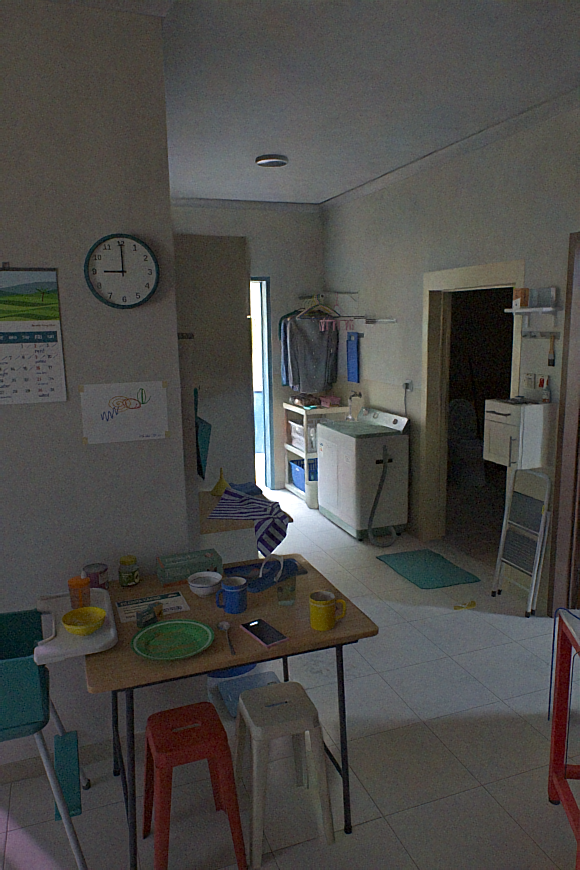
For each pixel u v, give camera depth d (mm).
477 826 2109
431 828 2104
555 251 3304
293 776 2355
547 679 2951
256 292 8171
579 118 3088
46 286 2109
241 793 2275
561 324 3306
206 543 3151
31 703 1773
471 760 2422
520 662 3099
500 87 2994
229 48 2509
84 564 2312
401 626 3483
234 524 2551
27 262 2081
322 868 1959
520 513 3660
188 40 2431
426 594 3879
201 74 2768
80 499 2268
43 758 1814
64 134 2055
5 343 2095
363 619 1984
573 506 3453
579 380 3319
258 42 2460
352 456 4704
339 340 5901
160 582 2290
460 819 2139
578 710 2716
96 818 2173
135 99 2110
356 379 5581
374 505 4701
